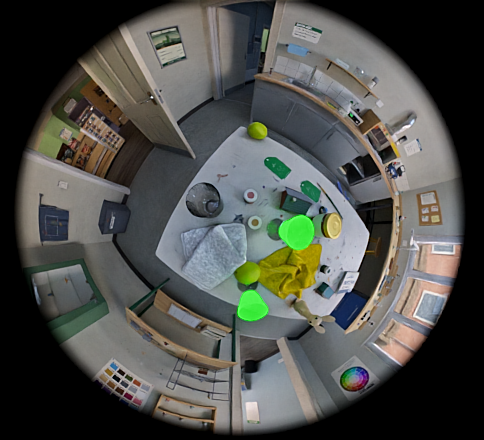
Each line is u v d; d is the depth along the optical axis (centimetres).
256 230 32.3
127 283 73.2
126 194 114.4
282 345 83.4
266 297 30.3
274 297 30.3
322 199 33.8
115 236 110.2
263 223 32.5
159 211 120.3
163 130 72.6
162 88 48.8
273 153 34.7
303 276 28.4
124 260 100.8
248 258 31.5
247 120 136.3
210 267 27.8
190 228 31.8
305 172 34.5
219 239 27.7
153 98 27.3
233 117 136.5
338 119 49.5
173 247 31.0
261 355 94.1
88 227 46.7
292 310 29.6
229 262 25.6
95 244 59.6
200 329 76.8
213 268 27.8
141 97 23.2
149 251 114.8
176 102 89.0
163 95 60.6
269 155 34.6
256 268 26.2
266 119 112.2
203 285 28.4
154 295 95.2
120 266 84.3
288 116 89.3
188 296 111.1
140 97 22.8
